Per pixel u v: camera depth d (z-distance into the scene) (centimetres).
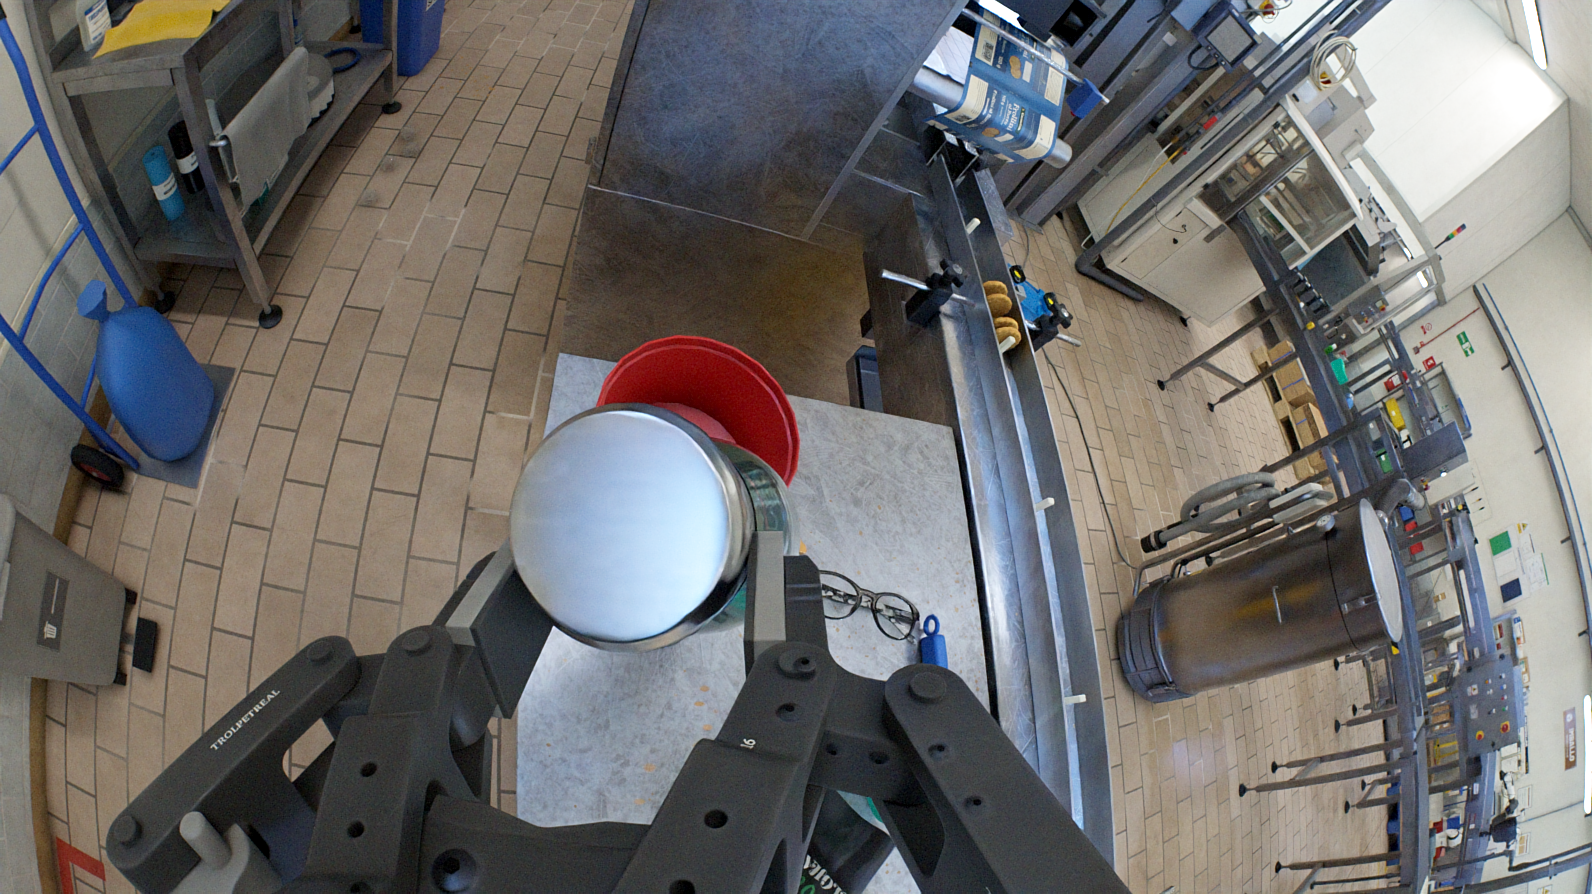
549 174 174.5
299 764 82.7
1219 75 216.3
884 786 7.7
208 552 88.3
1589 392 237.5
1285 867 184.9
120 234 70.1
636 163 83.9
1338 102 200.1
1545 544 294.4
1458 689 184.6
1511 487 355.0
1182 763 187.2
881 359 94.0
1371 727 301.9
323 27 139.6
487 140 169.4
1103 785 55.2
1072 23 69.9
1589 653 195.4
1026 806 5.7
